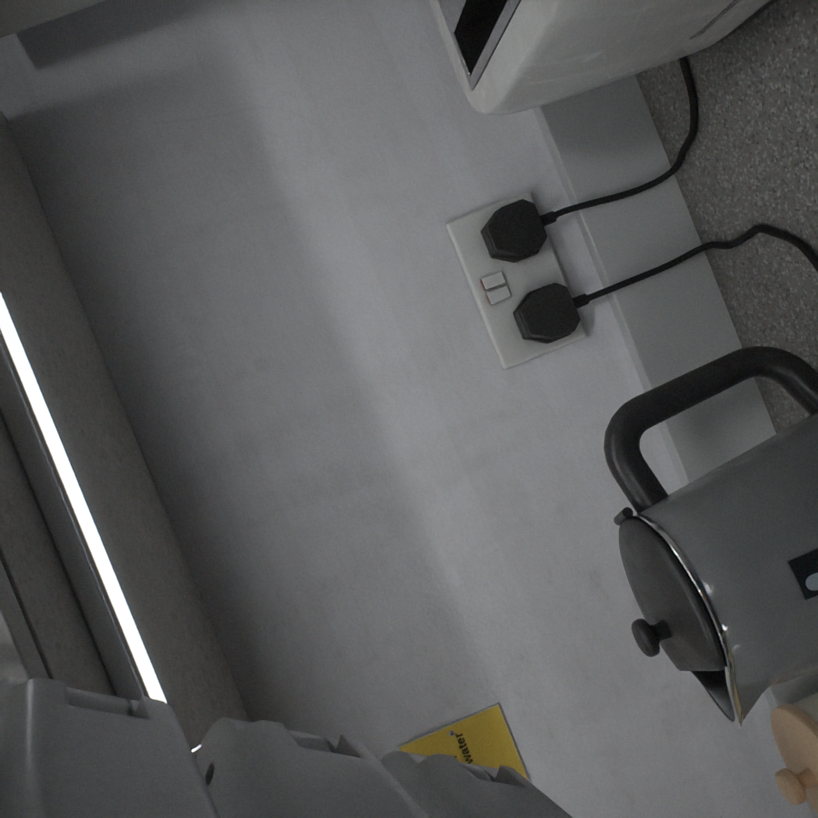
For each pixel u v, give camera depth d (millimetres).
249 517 689
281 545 691
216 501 687
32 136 681
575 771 706
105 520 523
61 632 399
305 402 694
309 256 696
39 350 527
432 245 704
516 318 692
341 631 693
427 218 705
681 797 713
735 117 585
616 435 517
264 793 61
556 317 675
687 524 458
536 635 706
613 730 709
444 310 704
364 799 61
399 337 701
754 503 451
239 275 692
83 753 52
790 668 447
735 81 569
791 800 594
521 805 73
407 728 696
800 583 427
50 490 429
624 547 510
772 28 512
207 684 599
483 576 703
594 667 709
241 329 691
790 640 432
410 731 696
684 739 714
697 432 700
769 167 569
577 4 379
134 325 685
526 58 438
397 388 700
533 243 675
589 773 707
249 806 62
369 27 704
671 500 486
